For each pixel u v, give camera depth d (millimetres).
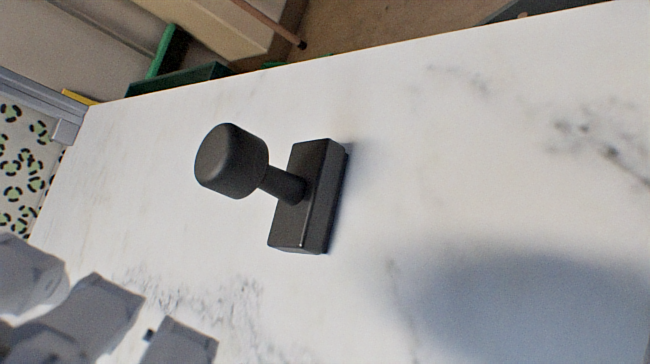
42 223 626
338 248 230
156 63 1750
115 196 467
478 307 171
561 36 185
